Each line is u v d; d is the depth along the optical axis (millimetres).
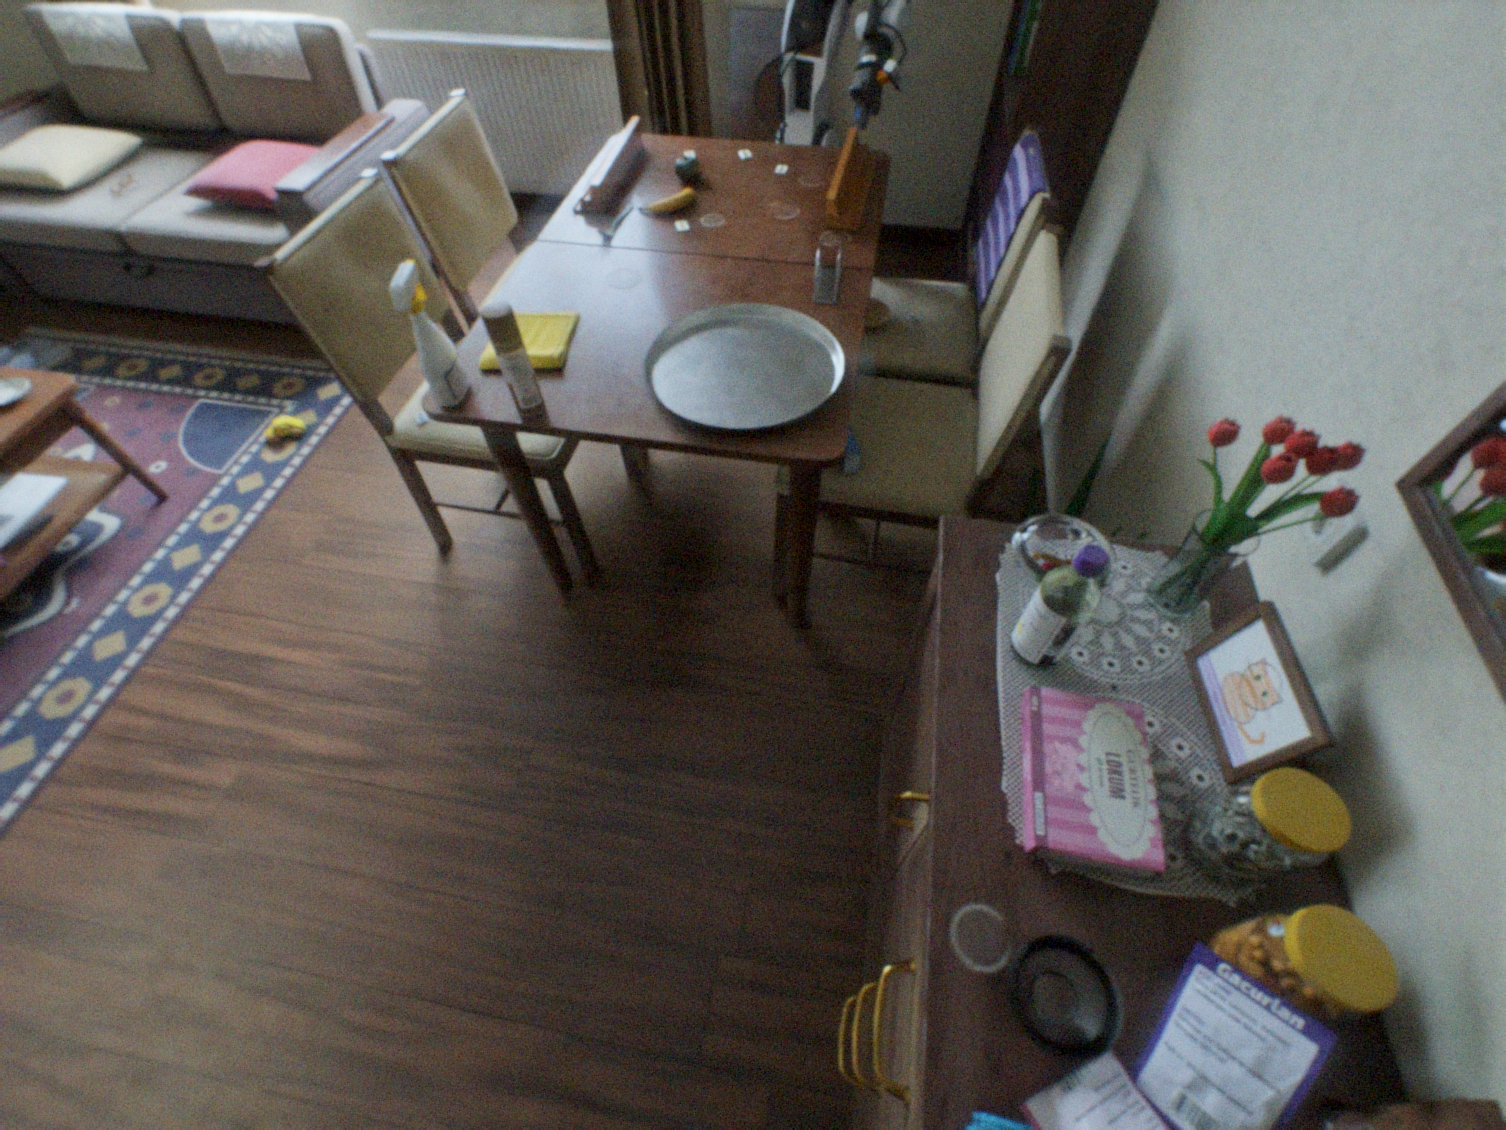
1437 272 743
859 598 1958
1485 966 588
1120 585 986
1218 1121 591
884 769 1525
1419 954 651
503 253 3107
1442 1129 521
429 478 2263
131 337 2755
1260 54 1188
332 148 2396
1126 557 1018
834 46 2049
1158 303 1470
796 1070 1310
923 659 1138
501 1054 1330
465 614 1941
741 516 2148
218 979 1411
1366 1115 590
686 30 2456
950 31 2497
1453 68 761
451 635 1900
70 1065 1328
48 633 1909
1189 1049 619
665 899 1492
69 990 1403
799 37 2072
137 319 2829
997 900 742
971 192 2859
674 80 2638
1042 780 782
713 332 1461
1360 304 855
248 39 2501
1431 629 688
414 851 1558
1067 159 2044
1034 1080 648
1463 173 728
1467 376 688
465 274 1904
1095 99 1913
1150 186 1611
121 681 1822
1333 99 967
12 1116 1282
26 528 1911
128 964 1429
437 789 1642
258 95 2621
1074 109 1941
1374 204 855
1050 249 1357
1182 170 1444
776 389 1347
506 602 1964
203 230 2386
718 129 2907
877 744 1697
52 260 2622
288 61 2535
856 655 1847
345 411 2465
